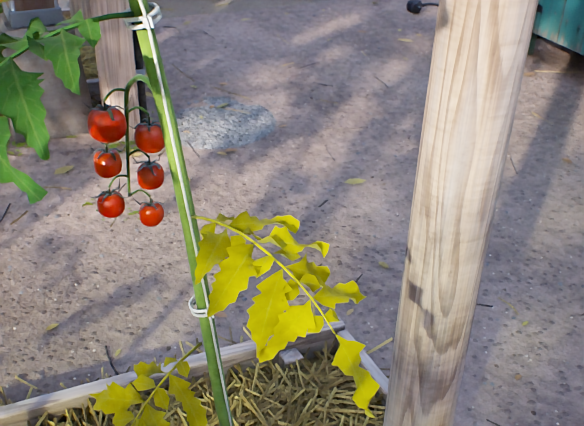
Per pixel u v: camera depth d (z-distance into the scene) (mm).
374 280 1428
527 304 1380
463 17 642
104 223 1567
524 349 1279
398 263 1475
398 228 1579
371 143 1903
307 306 592
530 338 1303
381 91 2176
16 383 1183
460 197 725
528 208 1658
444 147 705
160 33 2530
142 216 750
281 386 1111
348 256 1491
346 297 602
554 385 1210
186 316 1326
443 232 749
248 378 1134
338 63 2350
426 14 2772
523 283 1433
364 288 1406
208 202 1646
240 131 1939
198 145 1865
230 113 2027
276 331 583
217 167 1778
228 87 2172
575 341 1299
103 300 1357
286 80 2227
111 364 1218
